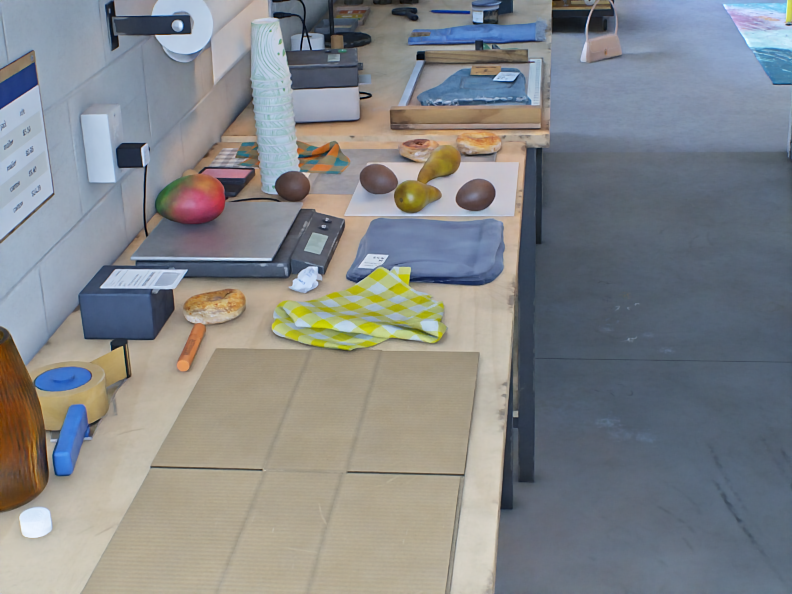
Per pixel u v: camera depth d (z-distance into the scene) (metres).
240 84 3.252
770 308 4.274
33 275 1.964
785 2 9.092
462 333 1.975
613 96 6.880
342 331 1.989
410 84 3.331
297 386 1.814
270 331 2.008
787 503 3.191
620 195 5.386
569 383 3.829
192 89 2.819
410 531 1.468
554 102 6.811
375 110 3.208
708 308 4.293
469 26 4.030
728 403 3.678
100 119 2.148
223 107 3.086
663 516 3.158
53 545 1.482
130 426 1.739
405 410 1.736
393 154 2.854
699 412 3.636
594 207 5.260
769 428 3.538
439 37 3.886
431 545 1.441
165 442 1.680
